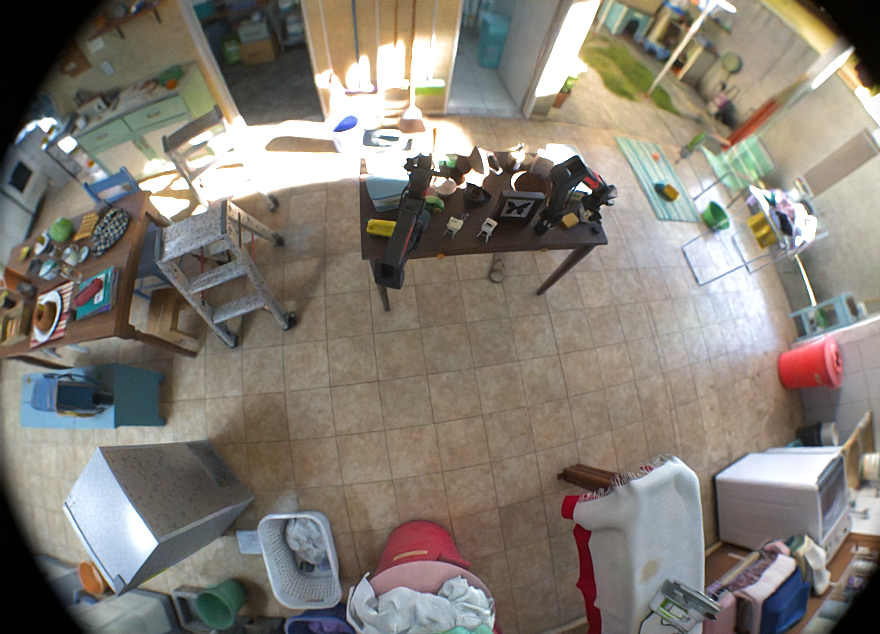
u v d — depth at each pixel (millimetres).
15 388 1152
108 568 564
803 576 836
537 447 1817
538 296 2106
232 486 1364
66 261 871
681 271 2421
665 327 2214
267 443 1586
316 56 1687
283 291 1857
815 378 1893
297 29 2432
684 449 1948
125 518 658
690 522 930
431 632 744
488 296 2050
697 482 982
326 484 1580
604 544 1018
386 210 1239
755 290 2591
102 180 983
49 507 1007
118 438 1365
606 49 3683
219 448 1518
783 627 629
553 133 2663
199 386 1596
